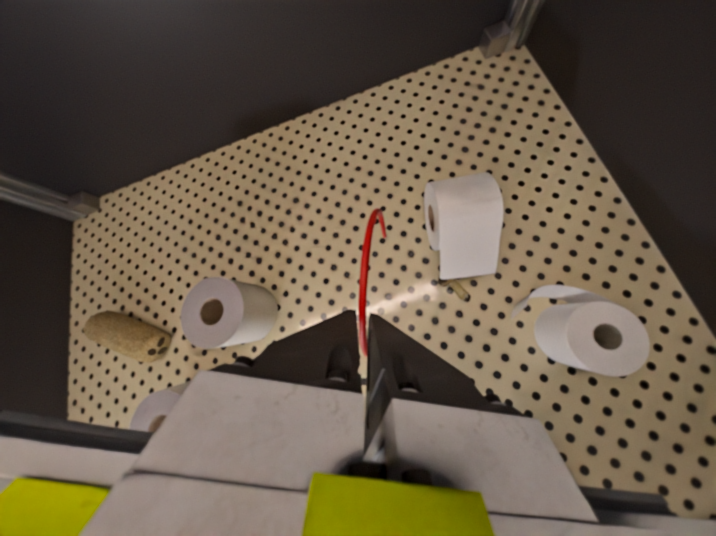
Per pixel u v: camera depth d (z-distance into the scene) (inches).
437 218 12.55
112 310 19.18
